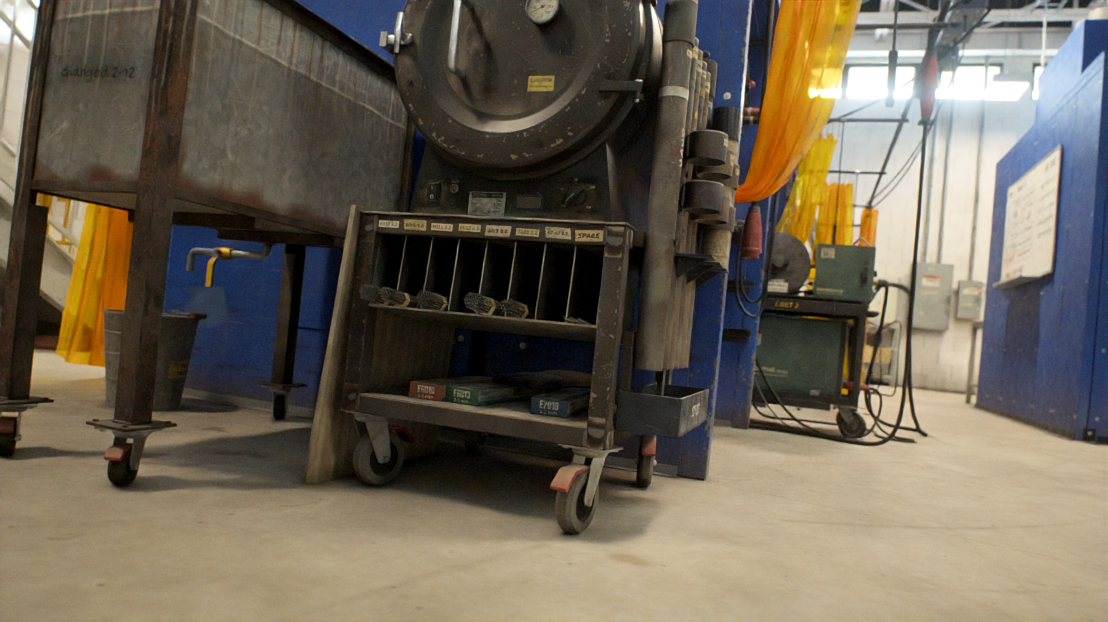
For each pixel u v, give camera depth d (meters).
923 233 10.933
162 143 1.409
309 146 1.827
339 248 2.352
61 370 3.056
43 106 1.531
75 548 1.041
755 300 3.349
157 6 1.433
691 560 1.301
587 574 1.173
